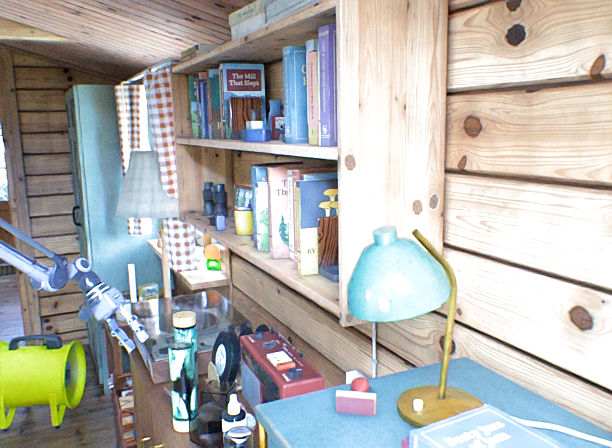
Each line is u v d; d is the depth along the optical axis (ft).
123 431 8.379
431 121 3.318
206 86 5.893
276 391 4.481
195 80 6.318
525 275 2.930
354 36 3.029
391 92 3.176
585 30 2.477
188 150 6.893
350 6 2.993
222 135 5.743
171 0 5.625
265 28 3.956
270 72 5.760
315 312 5.321
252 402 5.142
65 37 9.178
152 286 9.470
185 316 5.548
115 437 9.361
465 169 3.267
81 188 10.271
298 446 2.431
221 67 5.503
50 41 9.258
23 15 8.204
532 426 2.542
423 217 3.400
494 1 3.015
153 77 7.046
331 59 3.331
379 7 3.065
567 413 2.650
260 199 4.732
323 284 3.796
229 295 7.708
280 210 4.487
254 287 6.855
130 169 7.265
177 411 4.888
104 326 9.577
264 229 4.788
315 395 2.881
